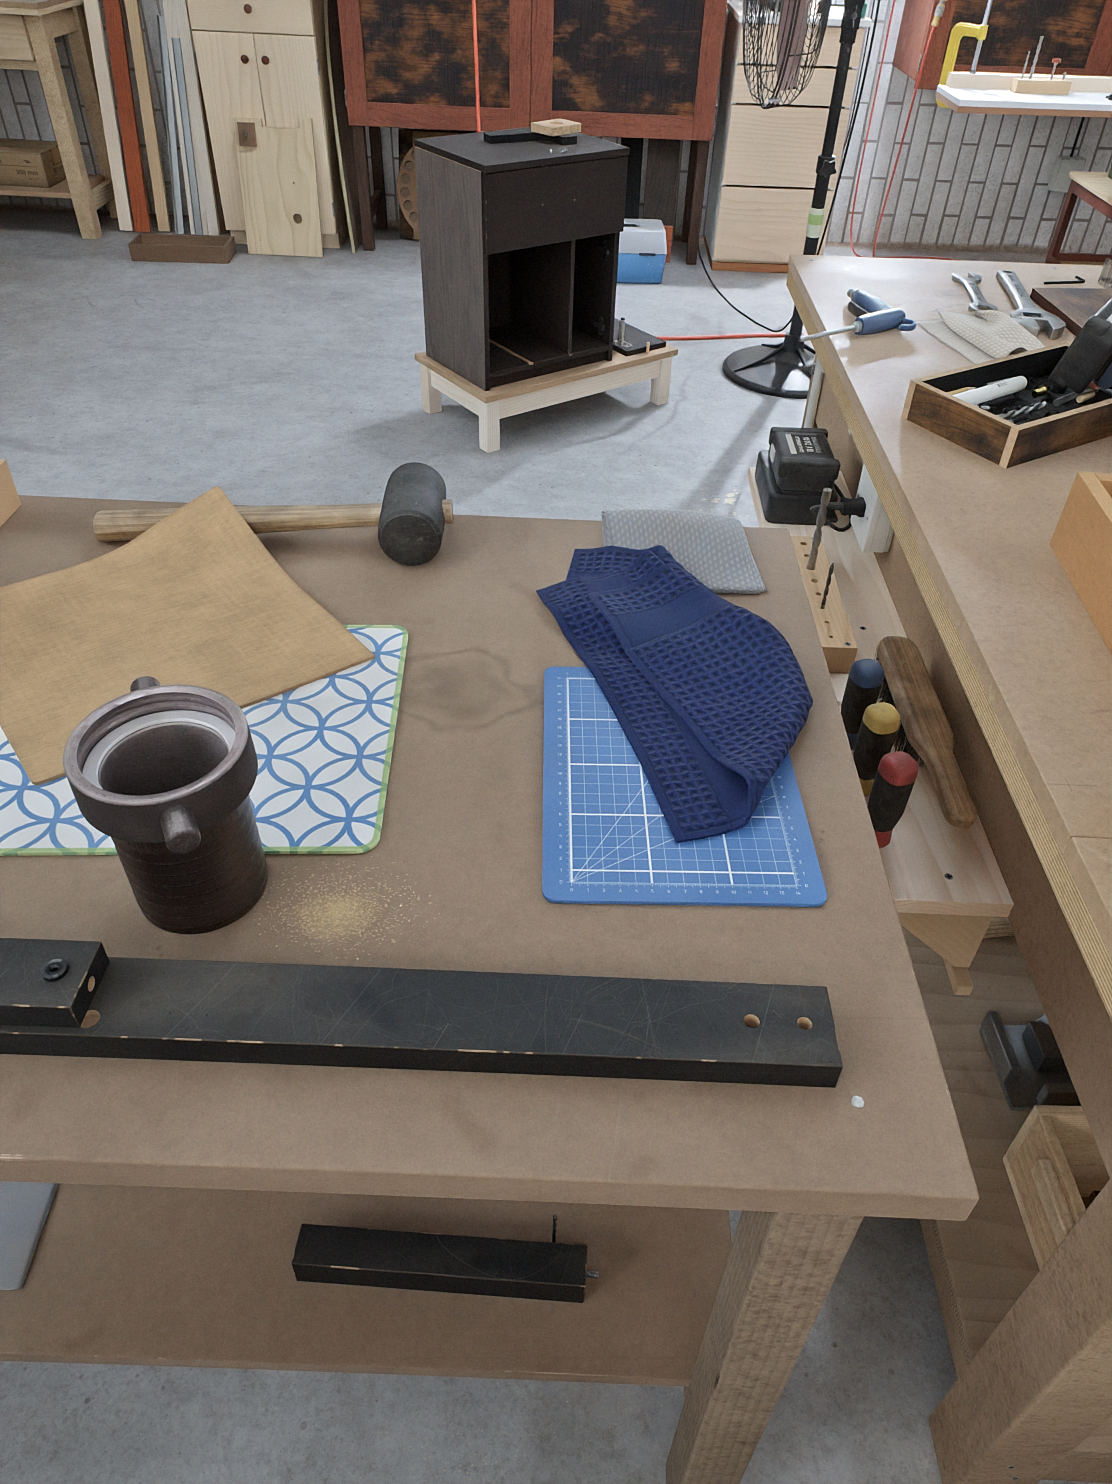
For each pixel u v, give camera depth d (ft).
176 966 1.830
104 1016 1.748
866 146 13.672
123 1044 1.732
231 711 1.849
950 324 4.696
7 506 3.143
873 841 2.215
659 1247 3.159
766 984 1.841
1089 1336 2.470
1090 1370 2.573
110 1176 1.654
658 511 3.166
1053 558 3.172
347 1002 1.784
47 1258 3.083
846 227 14.304
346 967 1.840
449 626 2.788
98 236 13.509
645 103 12.254
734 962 1.957
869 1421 3.462
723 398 10.137
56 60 12.320
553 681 2.597
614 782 2.317
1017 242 14.381
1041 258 14.213
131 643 2.646
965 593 3.001
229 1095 1.715
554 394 9.163
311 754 2.357
